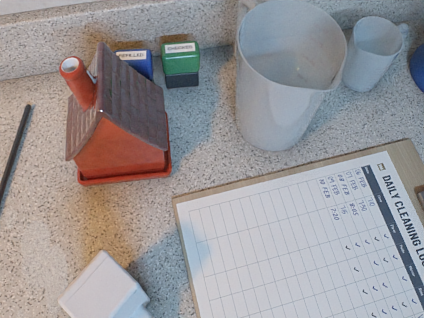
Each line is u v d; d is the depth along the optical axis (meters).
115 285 0.320
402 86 0.539
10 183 0.454
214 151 0.483
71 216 0.439
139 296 0.346
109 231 0.433
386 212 0.451
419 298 0.409
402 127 0.509
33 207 0.442
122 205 0.447
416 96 0.532
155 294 0.405
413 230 0.443
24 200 0.445
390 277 0.418
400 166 0.479
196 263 0.417
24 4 0.449
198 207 0.446
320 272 0.418
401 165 0.480
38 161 0.467
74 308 0.311
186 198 0.450
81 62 0.341
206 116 0.505
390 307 0.404
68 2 0.461
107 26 0.480
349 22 0.570
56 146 0.477
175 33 0.515
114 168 0.440
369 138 0.499
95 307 0.312
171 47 0.473
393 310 0.403
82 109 0.384
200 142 0.487
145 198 0.452
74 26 0.468
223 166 0.474
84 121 0.379
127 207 0.446
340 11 0.547
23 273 0.409
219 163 0.475
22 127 0.479
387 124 0.510
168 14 0.486
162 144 0.408
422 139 0.502
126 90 0.387
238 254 0.423
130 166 0.441
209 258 0.420
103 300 0.314
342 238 0.436
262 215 0.444
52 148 0.476
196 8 0.487
